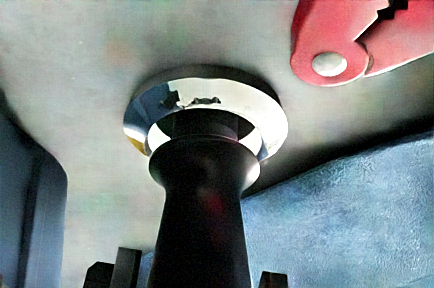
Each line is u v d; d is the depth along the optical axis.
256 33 0.346
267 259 0.473
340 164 0.399
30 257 0.365
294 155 0.409
